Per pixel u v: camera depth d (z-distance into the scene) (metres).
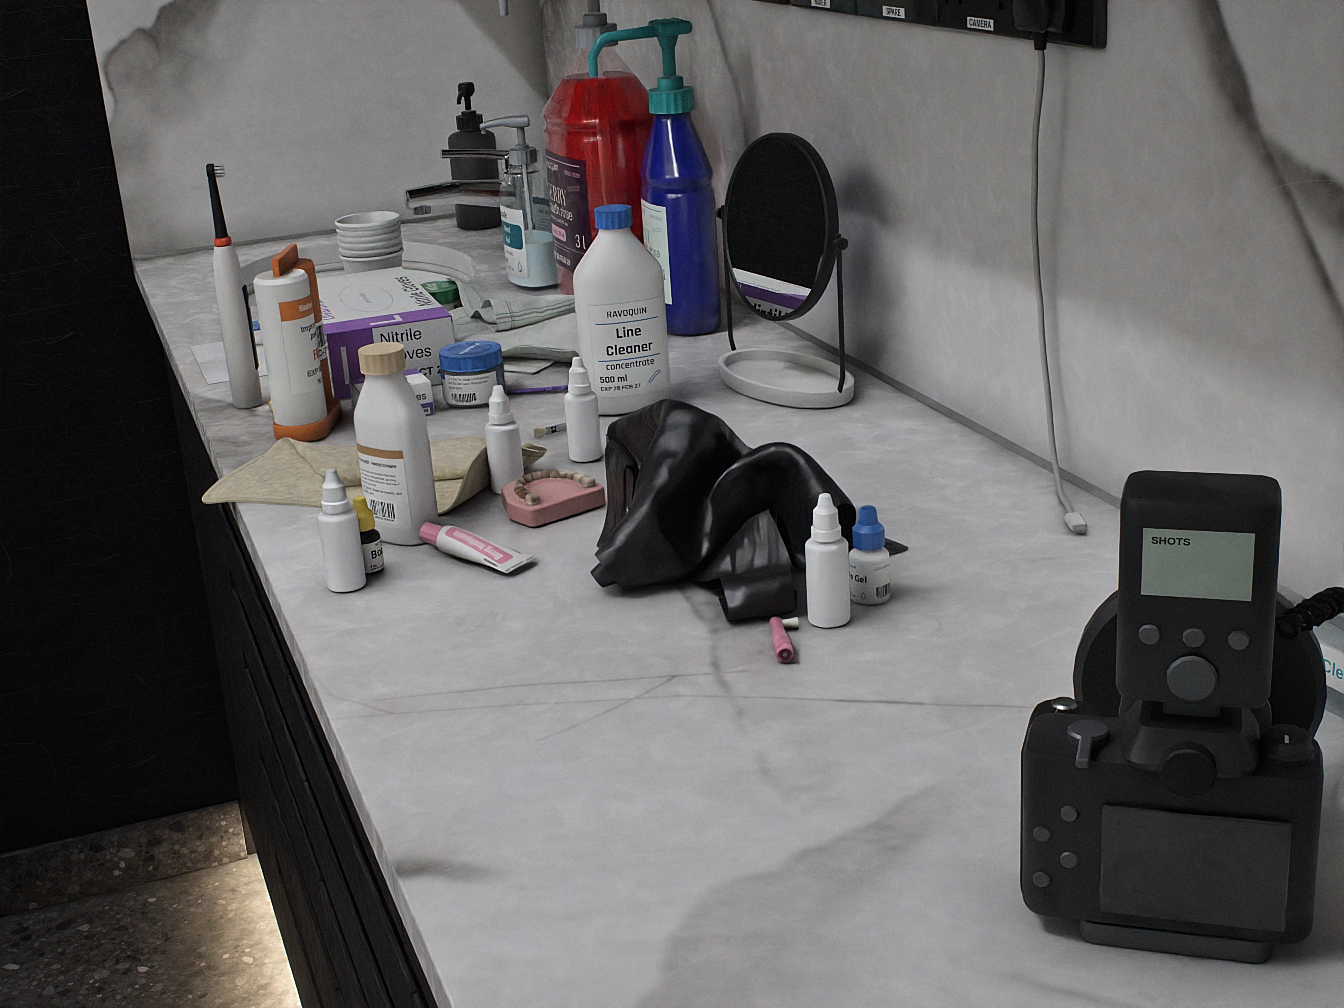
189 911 2.627
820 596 1.145
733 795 0.961
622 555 1.205
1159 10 1.169
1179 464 1.242
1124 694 0.761
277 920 2.376
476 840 0.934
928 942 0.823
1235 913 0.778
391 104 2.472
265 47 2.389
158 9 2.327
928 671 1.086
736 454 1.286
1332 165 1.041
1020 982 0.790
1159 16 1.171
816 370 1.679
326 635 1.195
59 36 2.303
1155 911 0.789
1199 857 0.773
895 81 1.536
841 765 0.984
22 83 2.305
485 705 1.082
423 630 1.193
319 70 2.424
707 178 1.802
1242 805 0.763
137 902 2.659
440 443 1.555
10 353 2.406
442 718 1.069
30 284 2.387
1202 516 0.720
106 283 2.421
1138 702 0.795
